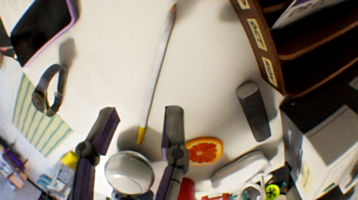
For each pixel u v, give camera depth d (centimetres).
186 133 21.7
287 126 17.6
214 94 18.3
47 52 15.0
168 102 19.0
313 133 12.1
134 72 17.0
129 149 24.0
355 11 6.5
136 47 15.5
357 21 5.7
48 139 136.2
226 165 26.1
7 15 10.4
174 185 5.9
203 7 13.2
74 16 12.2
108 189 51.8
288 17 8.5
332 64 10.0
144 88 18.0
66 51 15.2
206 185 30.2
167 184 5.8
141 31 14.5
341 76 13.3
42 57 15.3
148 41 15.1
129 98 18.8
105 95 18.6
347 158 8.4
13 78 93.2
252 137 22.3
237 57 15.8
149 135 22.1
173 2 13.0
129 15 13.6
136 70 16.9
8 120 127.8
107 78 17.3
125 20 13.8
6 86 97.8
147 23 14.1
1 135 155.6
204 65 16.5
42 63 15.8
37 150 154.0
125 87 18.0
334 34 7.4
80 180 5.7
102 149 8.1
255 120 17.1
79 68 16.5
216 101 18.9
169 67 16.7
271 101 18.7
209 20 13.9
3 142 169.4
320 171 9.9
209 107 19.3
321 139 10.9
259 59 14.6
